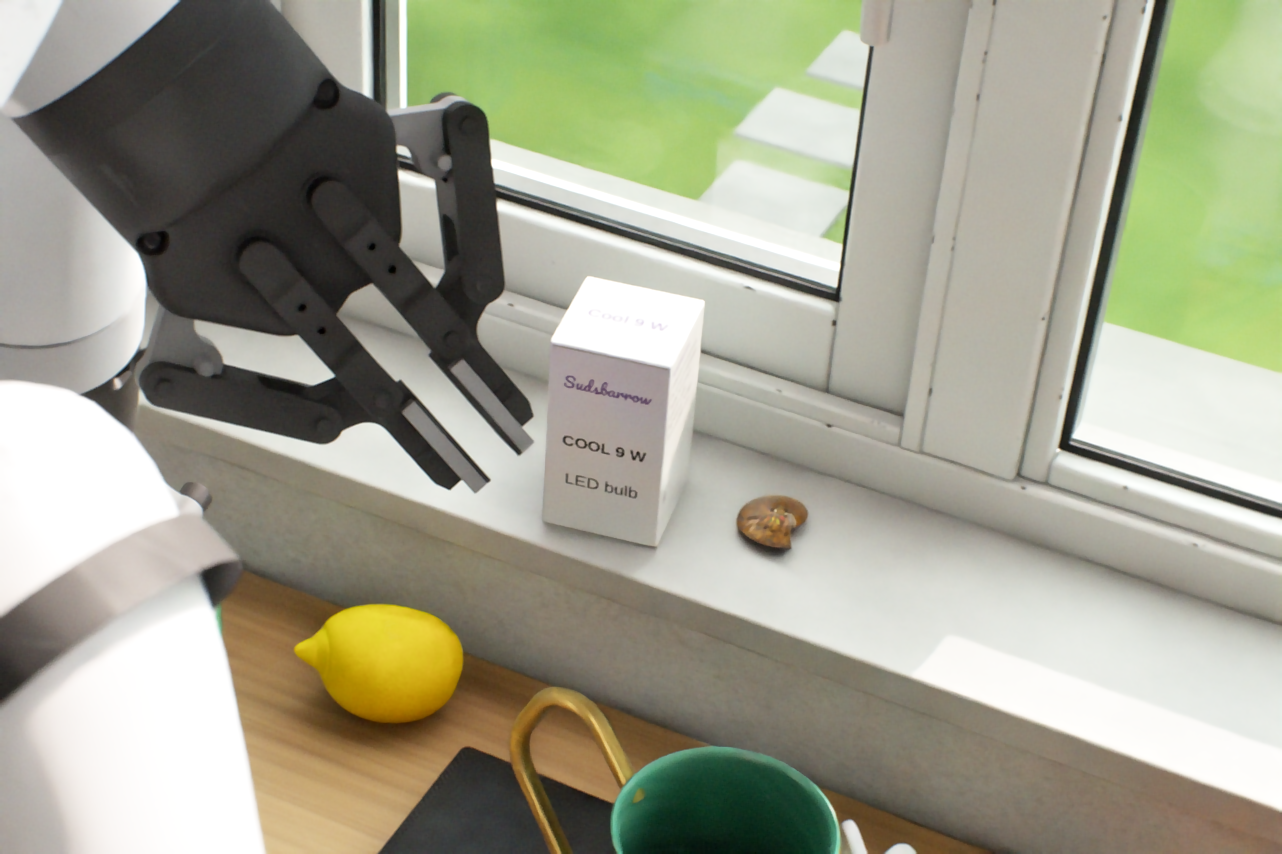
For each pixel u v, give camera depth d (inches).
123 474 14.52
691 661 49.60
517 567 50.36
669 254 50.34
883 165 46.51
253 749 48.89
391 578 52.28
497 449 50.41
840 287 49.02
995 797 47.90
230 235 26.54
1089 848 47.53
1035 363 46.76
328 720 49.68
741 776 42.96
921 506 49.76
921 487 49.58
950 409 48.18
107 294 30.87
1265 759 44.37
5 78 18.93
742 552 48.19
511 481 49.57
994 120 44.22
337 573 52.97
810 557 48.19
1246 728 45.00
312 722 49.61
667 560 47.84
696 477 50.06
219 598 16.14
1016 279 45.85
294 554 53.25
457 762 48.04
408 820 46.71
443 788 47.45
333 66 51.21
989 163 44.75
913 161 46.17
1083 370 47.35
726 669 49.28
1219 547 47.30
